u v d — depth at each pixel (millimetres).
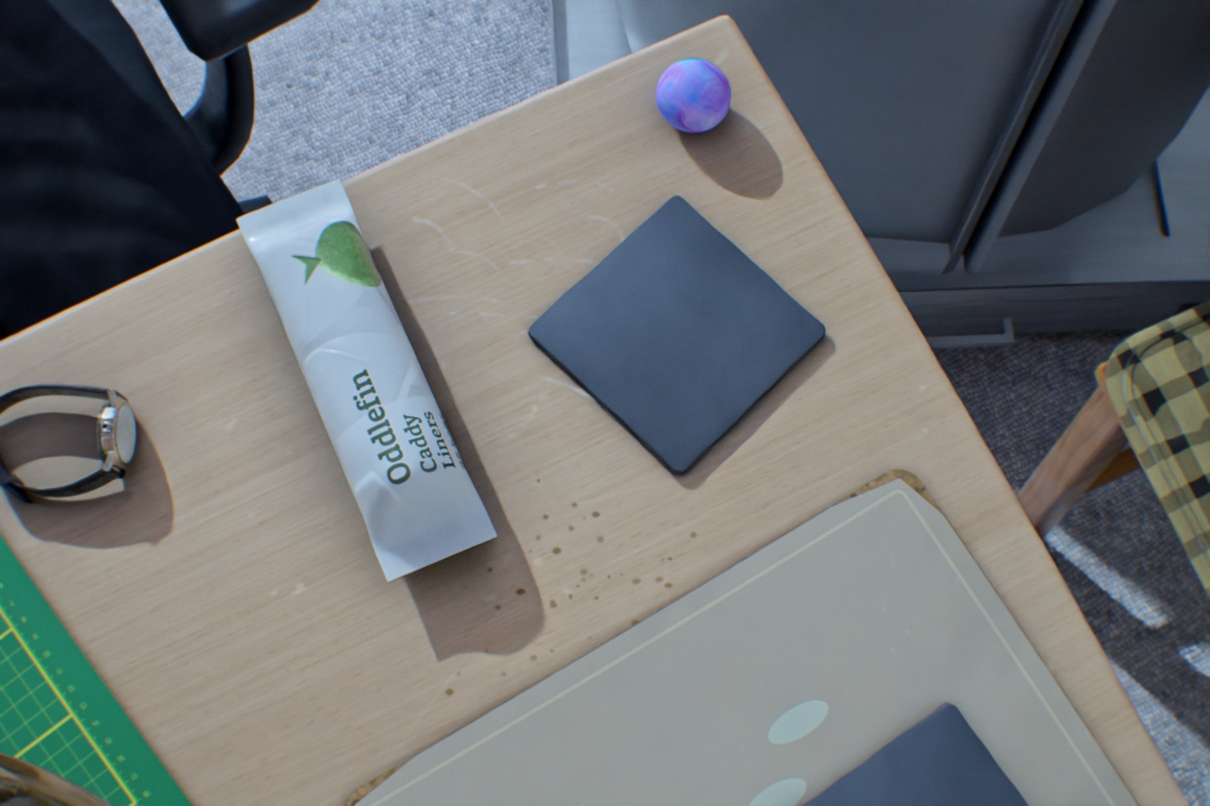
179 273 890
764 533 849
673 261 885
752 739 816
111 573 843
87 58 1247
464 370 874
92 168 1220
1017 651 828
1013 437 1644
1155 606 1595
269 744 819
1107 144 1395
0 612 834
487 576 843
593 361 869
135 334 880
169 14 1016
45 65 1242
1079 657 831
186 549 847
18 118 1229
